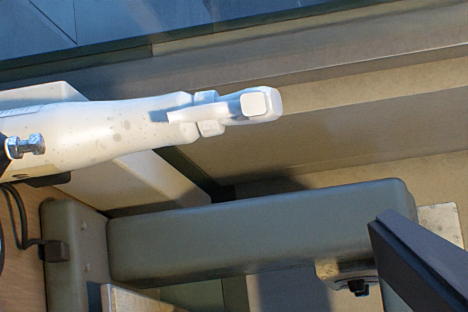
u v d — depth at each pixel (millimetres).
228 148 1314
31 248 1043
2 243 898
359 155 1428
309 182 1501
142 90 1190
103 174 1096
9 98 937
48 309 1050
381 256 183
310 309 1458
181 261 1129
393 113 1240
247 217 1125
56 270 1054
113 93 1197
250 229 1122
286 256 1114
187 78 1183
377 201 1101
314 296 1461
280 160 1406
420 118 1275
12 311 971
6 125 811
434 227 1192
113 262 1144
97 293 1094
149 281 1171
